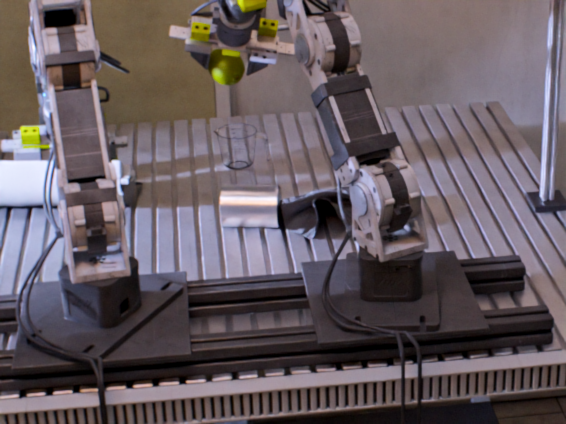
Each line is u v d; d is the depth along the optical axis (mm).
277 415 1714
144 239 2070
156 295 1794
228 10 2028
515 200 2217
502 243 2072
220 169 2320
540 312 1803
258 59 2148
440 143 2438
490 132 2490
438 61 2874
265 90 2833
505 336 1785
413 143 2437
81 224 1661
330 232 2108
